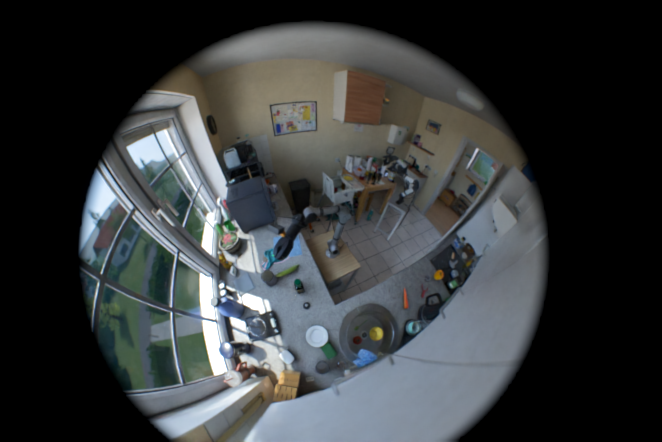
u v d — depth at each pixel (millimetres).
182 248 604
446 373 106
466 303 256
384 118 1467
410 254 2076
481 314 152
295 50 354
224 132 1060
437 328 277
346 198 1902
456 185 2579
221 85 547
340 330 807
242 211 1027
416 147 1940
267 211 1141
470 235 1035
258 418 307
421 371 158
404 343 696
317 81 856
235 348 575
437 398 74
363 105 1055
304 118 1285
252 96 826
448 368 112
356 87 827
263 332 785
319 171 2126
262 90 803
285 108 1096
